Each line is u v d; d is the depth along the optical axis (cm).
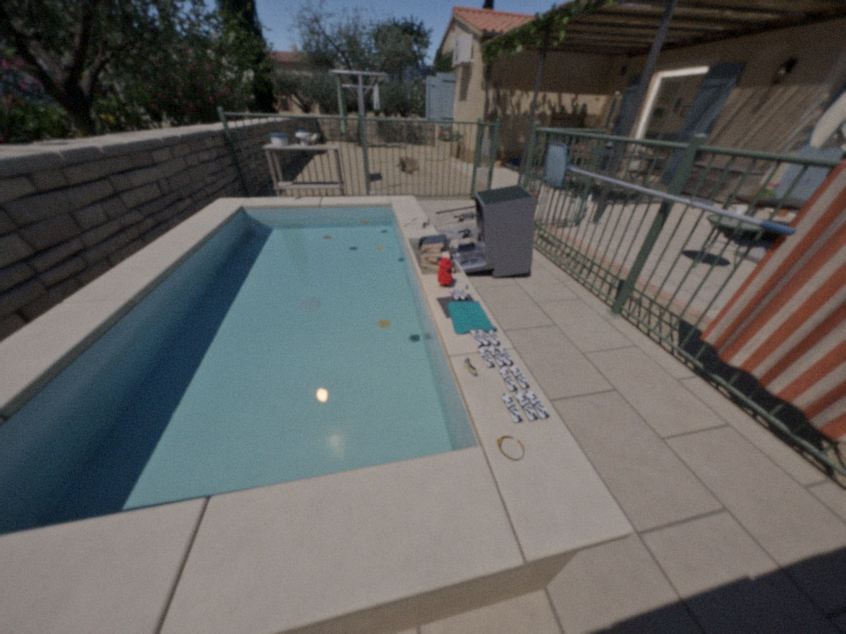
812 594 93.3
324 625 61.9
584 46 655.6
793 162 123.8
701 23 495.1
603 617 87.3
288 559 54.8
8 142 279.9
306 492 64.4
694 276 283.6
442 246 151.2
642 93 332.7
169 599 50.3
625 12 441.4
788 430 133.9
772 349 136.0
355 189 539.9
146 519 59.2
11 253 145.3
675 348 180.9
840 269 114.1
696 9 427.7
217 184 357.5
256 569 53.4
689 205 158.2
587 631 84.9
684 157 164.2
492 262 254.7
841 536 106.9
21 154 156.3
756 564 99.2
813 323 122.4
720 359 158.0
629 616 87.7
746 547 103.1
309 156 877.8
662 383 166.2
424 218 232.8
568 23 441.8
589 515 62.6
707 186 558.5
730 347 147.7
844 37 421.9
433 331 127.1
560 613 87.7
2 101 636.3
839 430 116.1
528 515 62.2
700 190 581.7
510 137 850.5
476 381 92.8
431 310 127.0
